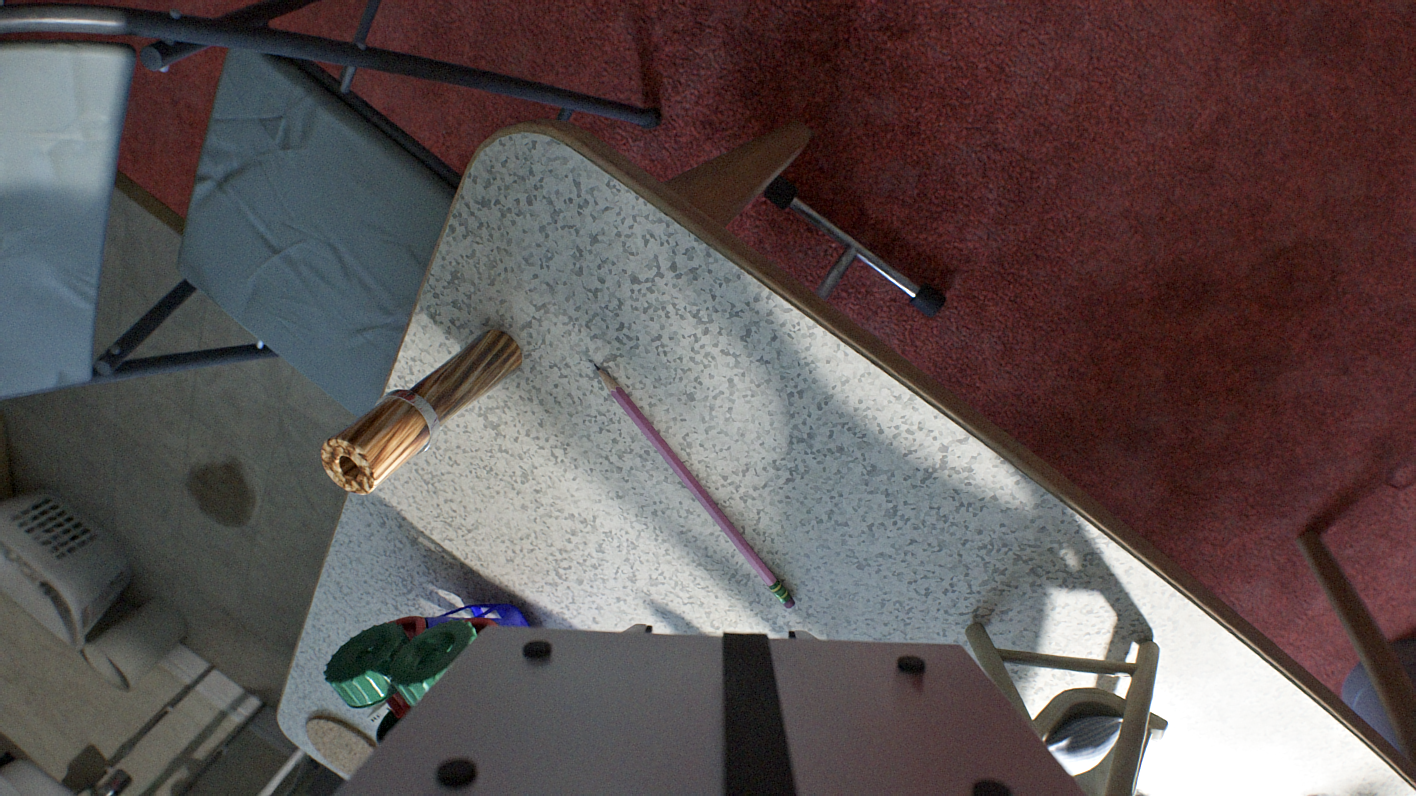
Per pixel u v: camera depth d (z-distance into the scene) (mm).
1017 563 384
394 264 724
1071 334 1024
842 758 114
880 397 358
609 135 1064
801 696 136
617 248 357
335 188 697
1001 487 365
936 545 393
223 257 783
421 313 410
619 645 158
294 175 702
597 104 916
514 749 113
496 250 376
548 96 847
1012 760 114
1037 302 1016
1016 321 1037
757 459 397
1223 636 371
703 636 165
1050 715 365
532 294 383
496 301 392
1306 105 793
